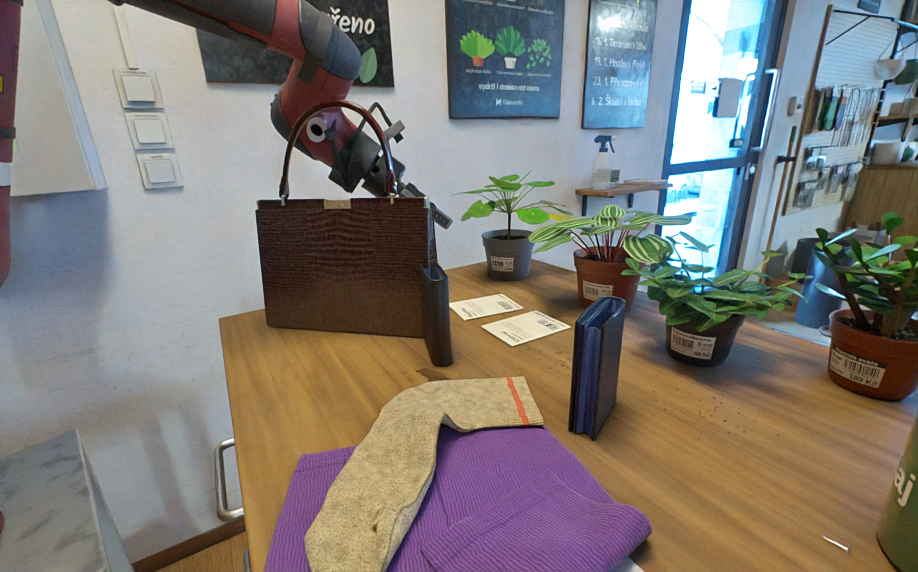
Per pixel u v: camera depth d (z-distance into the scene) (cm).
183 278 106.6
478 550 25.2
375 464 32.5
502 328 57.8
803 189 276.5
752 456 33.1
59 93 76.8
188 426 116.7
